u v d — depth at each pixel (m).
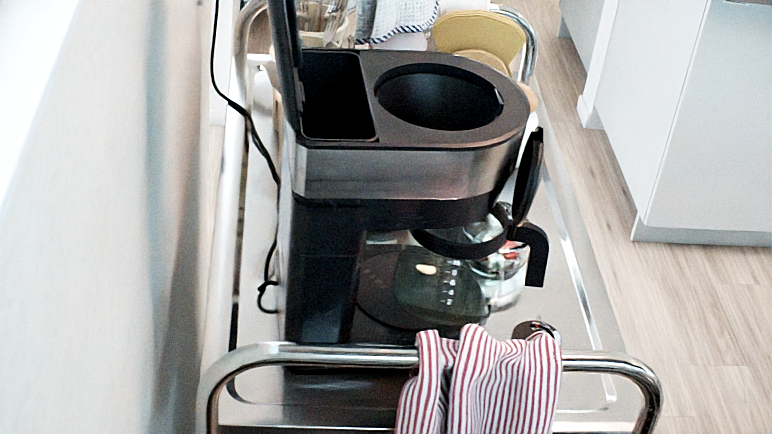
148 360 1.150
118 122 0.832
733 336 2.795
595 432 1.220
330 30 1.706
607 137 3.512
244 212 1.476
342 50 1.216
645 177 2.974
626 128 3.150
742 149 2.833
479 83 1.204
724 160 2.850
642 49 3.034
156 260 1.201
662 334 2.770
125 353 0.942
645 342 2.738
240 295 1.343
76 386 0.682
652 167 2.922
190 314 1.858
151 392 1.194
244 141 1.603
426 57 1.219
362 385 1.246
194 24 1.600
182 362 1.695
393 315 1.273
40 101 0.530
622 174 3.347
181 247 1.580
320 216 1.112
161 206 1.234
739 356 2.734
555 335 1.339
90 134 0.699
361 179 1.088
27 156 0.510
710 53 2.647
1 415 0.473
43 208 0.556
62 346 0.627
